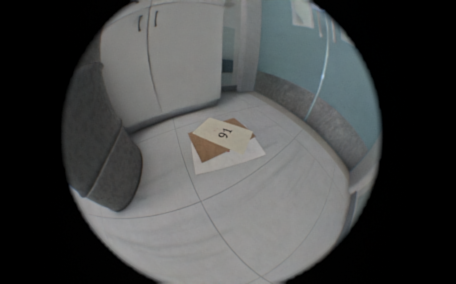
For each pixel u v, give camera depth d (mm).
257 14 370
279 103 902
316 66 352
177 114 659
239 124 598
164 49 290
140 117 452
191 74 473
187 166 378
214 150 444
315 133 601
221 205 270
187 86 512
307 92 558
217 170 374
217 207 264
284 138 522
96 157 90
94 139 88
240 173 365
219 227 208
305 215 180
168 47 293
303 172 341
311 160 387
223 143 476
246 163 400
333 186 217
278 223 194
